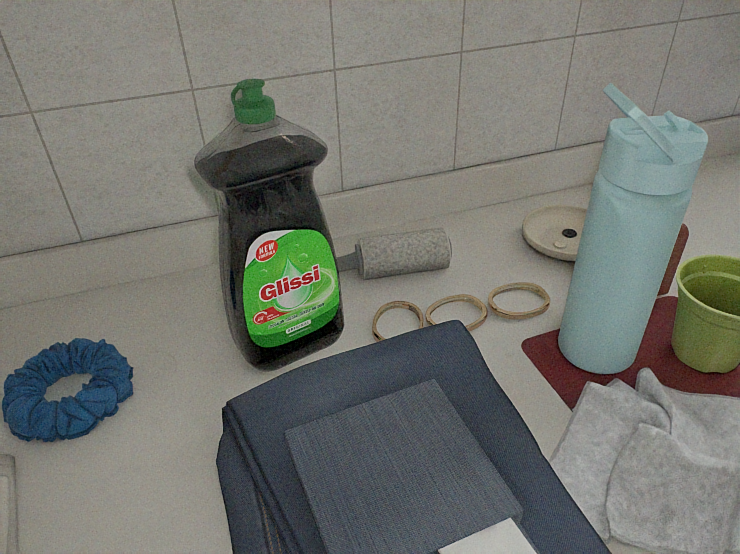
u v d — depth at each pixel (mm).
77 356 574
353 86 664
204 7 569
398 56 661
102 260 677
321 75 645
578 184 854
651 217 461
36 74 555
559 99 767
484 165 787
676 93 827
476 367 538
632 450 476
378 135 710
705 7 760
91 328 643
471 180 786
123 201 653
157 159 639
